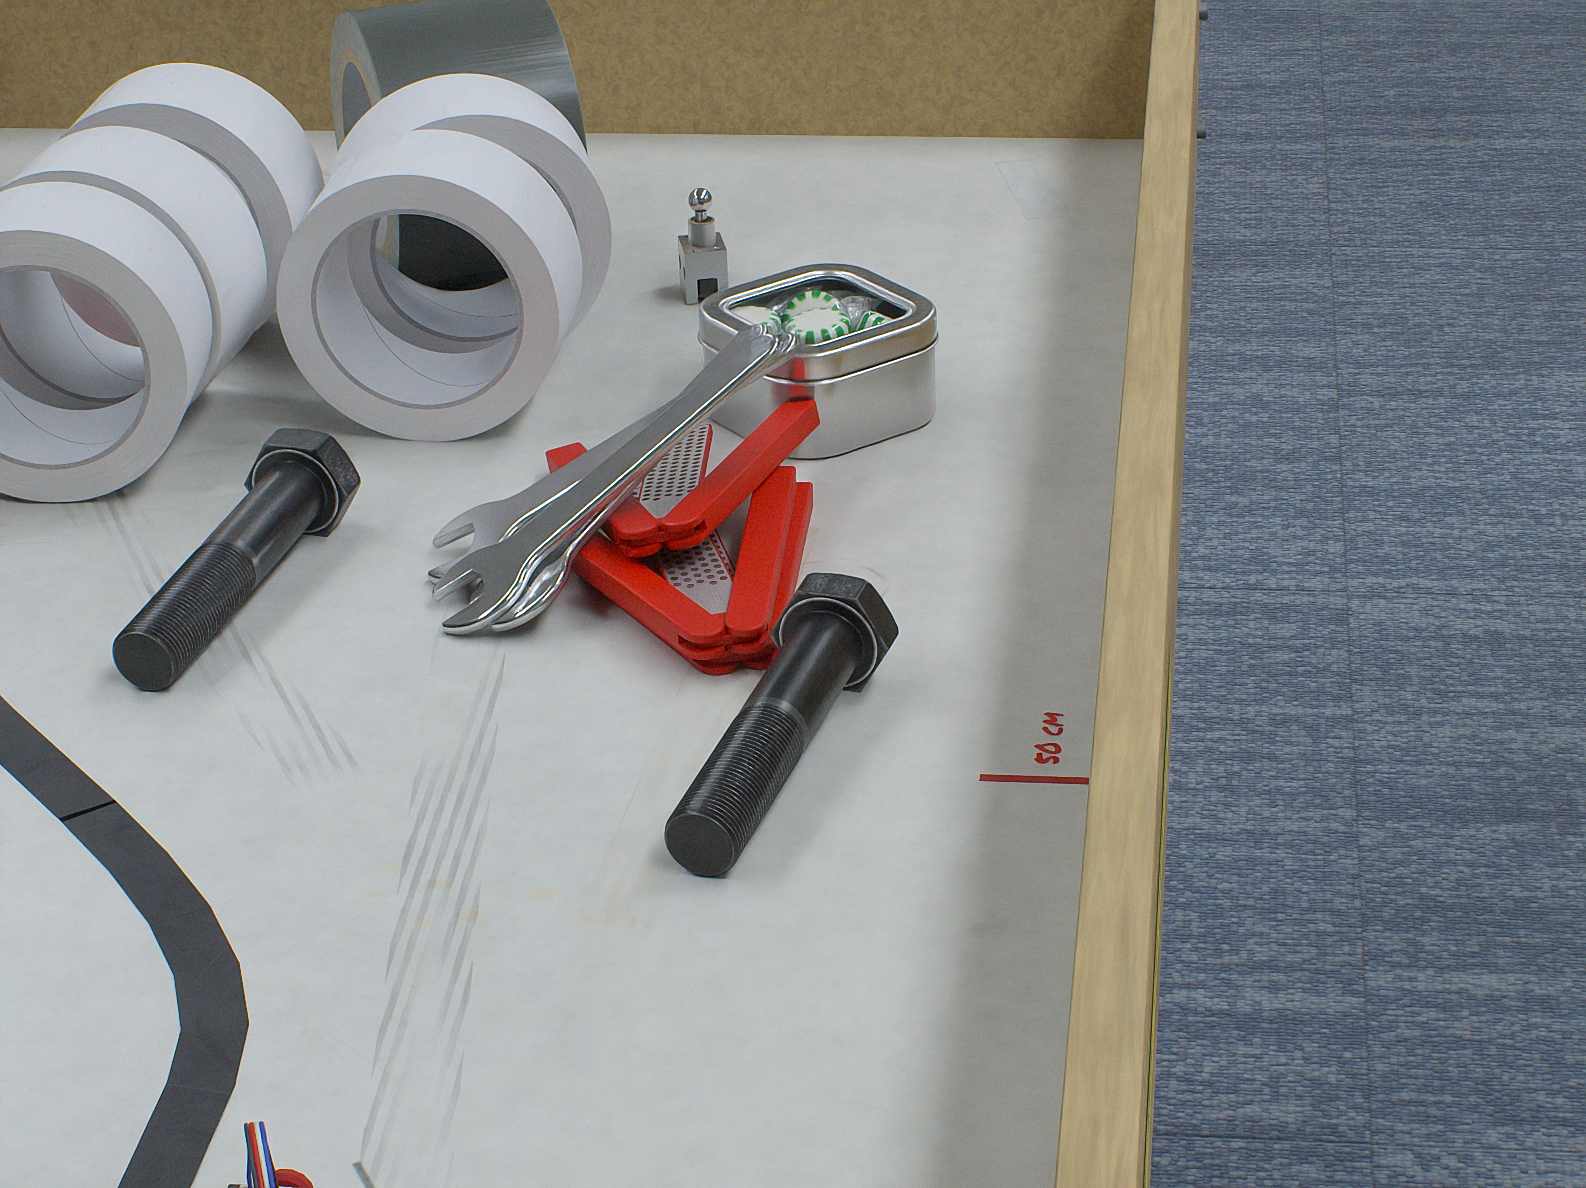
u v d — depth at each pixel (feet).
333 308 4.384
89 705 3.806
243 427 4.437
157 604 3.839
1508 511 7.956
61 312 4.516
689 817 3.422
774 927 3.372
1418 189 9.748
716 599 3.865
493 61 4.621
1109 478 4.225
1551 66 10.623
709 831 3.422
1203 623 7.527
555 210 4.350
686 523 3.898
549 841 3.525
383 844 3.530
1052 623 3.902
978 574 4.013
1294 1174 5.806
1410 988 6.277
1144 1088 2.636
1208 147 10.092
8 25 5.387
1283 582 7.683
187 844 3.542
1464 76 10.566
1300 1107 5.971
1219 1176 5.808
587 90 5.325
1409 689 7.243
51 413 4.353
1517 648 7.383
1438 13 11.099
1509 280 9.151
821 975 3.296
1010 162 5.186
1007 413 4.400
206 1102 3.142
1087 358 4.543
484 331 4.556
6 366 4.412
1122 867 2.858
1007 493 4.198
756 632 3.786
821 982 3.285
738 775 3.473
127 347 4.536
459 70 4.606
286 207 4.520
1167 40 4.691
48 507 4.249
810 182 5.139
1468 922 6.461
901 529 4.121
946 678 3.798
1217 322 8.966
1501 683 7.253
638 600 3.858
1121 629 3.221
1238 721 7.148
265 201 4.520
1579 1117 5.918
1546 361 8.686
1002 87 5.246
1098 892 2.826
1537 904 6.507
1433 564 7.737
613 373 4.549
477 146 4.331
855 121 5.297
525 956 3.341
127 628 3.807
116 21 5.363
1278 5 11.217
